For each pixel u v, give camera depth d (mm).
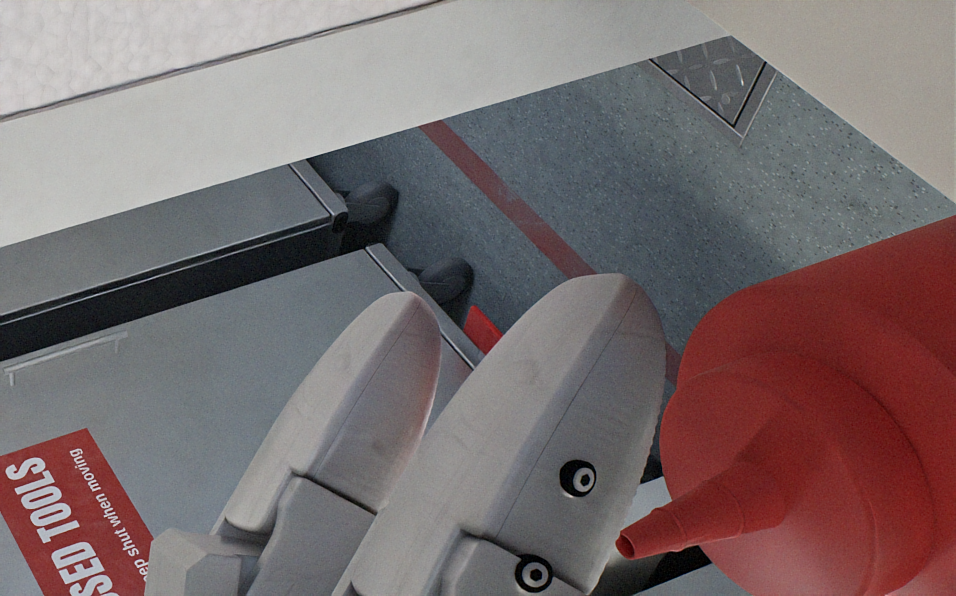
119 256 2135
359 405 189
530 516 131
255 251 2182
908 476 173
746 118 1566
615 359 134
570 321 140
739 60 1550
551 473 131
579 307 141
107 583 1718
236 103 417
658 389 136
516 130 1963
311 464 187
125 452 1862
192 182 435
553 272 1986
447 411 152
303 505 186
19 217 416
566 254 1945
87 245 2151
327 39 412
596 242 1878
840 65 358
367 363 190
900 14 338
